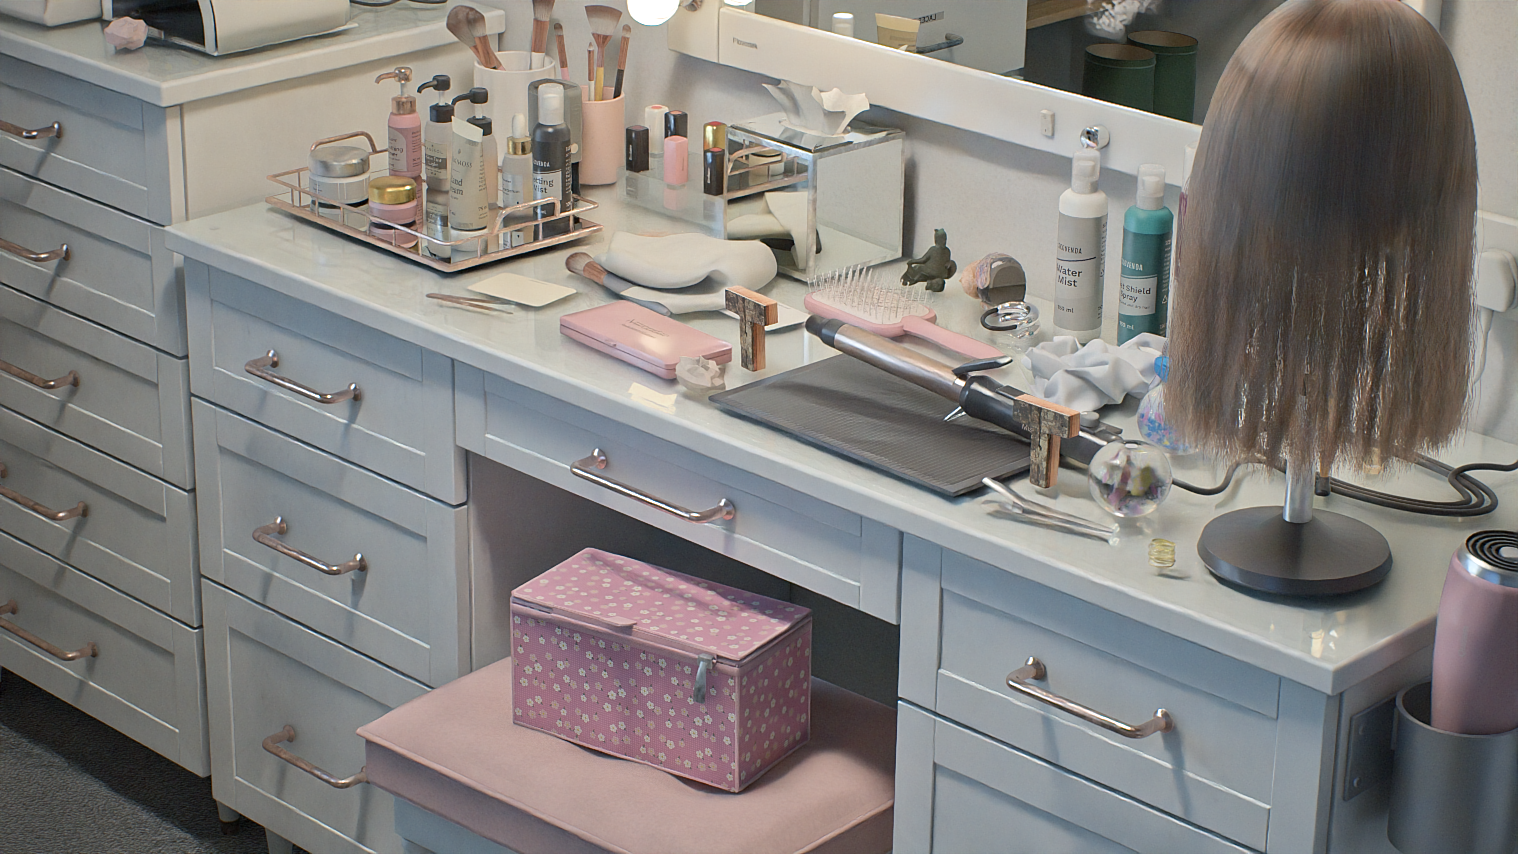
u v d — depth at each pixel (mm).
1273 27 2280
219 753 3408
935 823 2648
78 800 3648
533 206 3094
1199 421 2348
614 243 3049
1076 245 2866
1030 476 2577
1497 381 2705
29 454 3576
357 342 3045
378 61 3390
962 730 2593
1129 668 2450
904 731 2642
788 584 3391
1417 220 2270
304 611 3225
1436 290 2311
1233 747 2395
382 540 3103
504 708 2878
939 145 3090
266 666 3306
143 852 3537
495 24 3480
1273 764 2372
